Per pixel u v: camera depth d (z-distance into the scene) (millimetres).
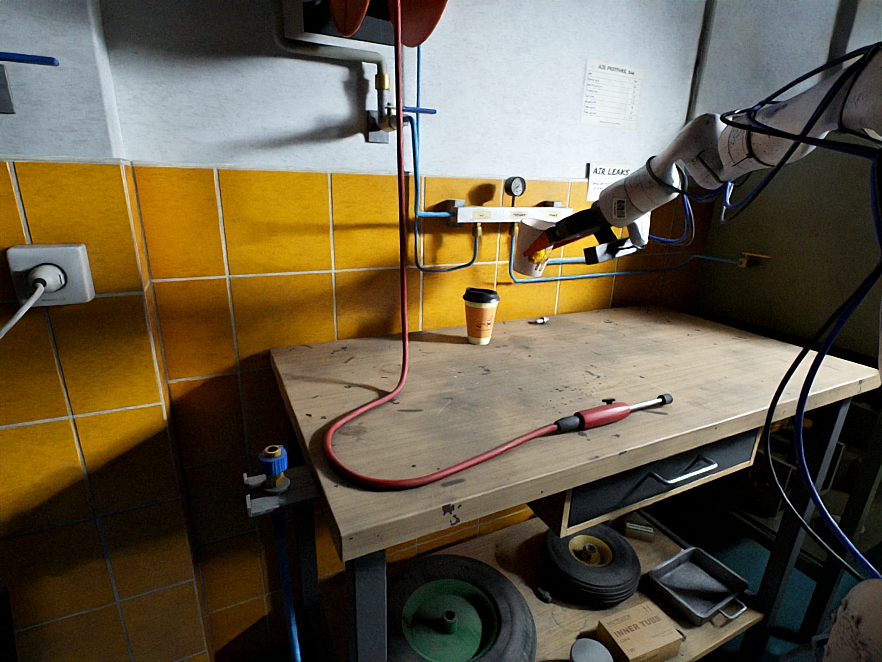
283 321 969
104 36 713
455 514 517
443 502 508
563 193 1185
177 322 881
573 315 1260
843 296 1110
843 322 357
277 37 788
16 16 604
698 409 743
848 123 395
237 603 1122
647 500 745
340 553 464
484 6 966
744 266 1263
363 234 989
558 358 943
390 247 1024
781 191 1206
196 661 1003
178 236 840
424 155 1004
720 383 846
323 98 884
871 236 1050
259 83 831
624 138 1228
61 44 631
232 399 970
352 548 468
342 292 1006
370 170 956
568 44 1076
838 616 273
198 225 849
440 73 967
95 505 820
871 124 375
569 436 651
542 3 1019
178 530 899
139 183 791
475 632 1014
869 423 1301
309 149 900
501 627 993
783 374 897
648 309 1349
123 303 747
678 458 748
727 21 1265
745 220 1296
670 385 830
